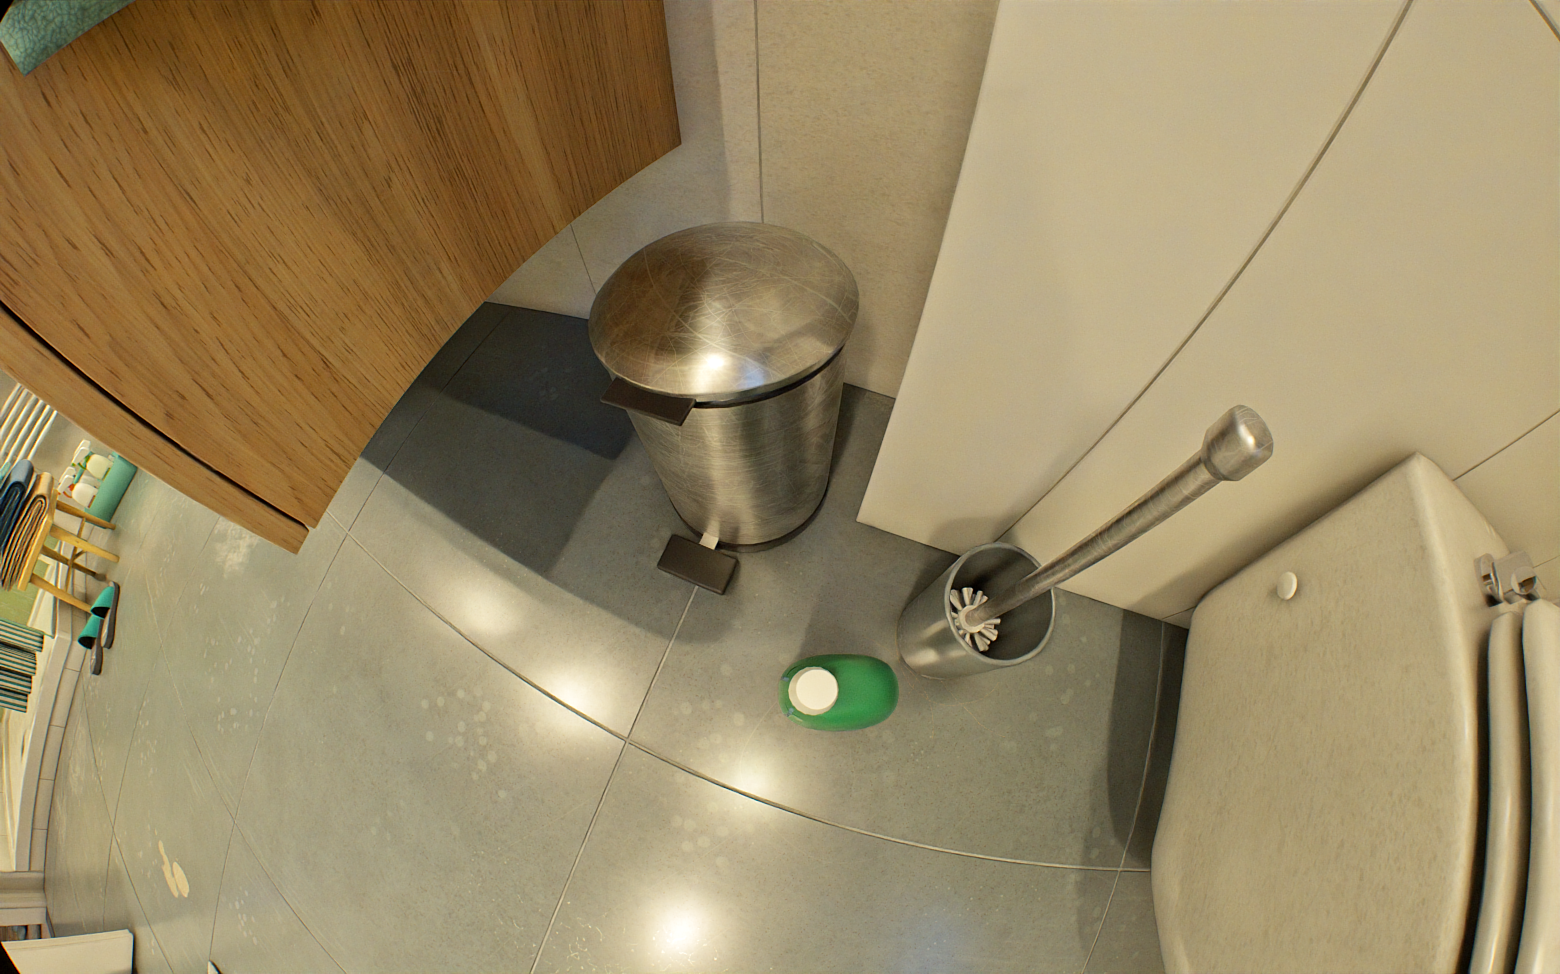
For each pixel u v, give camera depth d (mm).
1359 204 66
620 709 409
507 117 186
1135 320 181
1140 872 290
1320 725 118
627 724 402
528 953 254
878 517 486
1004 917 290
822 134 322
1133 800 338
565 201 272
